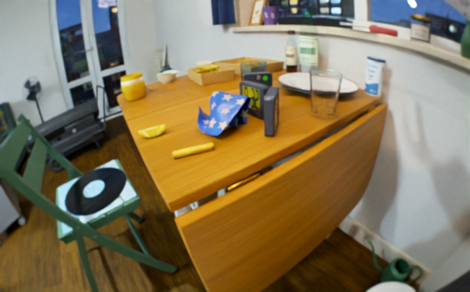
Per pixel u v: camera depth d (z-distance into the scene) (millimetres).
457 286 96
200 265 308
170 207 267
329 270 793
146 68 2762
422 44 406
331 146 409
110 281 766
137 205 673
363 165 607
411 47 444
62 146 1616
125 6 2189
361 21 679
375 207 787
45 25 1609
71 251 879
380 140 656
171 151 371
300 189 393
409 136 579
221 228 300
